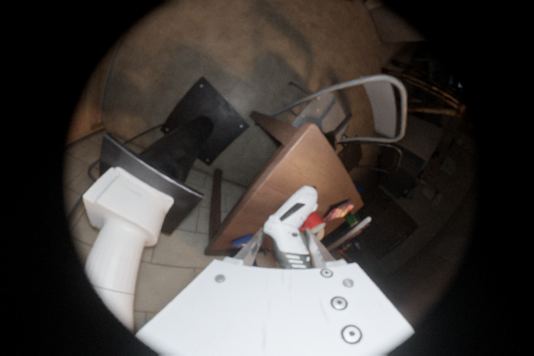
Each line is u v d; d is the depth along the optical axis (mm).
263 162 1105
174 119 582
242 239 401
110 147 72
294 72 649
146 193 130
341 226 2359
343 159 782
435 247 842
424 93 928
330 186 376
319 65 638
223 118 721
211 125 658
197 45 344
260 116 546
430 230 1259
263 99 735
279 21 354
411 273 971
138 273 182
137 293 127
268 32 406
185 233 468
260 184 263
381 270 1890
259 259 488
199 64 435
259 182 270
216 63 470
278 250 132
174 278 274
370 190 3015
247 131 860
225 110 690
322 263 77
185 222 513
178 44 288
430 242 1125
